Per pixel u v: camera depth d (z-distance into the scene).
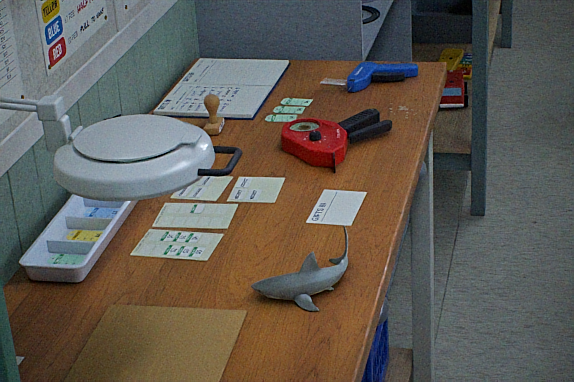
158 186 1.458
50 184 2.051
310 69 2.661
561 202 3.982
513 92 4.899
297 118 2.407
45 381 1.617
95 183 1.456
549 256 3.660
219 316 1.733
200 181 2.159
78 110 2.160
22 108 1.533
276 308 1.751
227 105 2.465
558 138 4.454
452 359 3.193
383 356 2.836
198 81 2.604
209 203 2.080
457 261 3.667
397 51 3.665
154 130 1.532
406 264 3.670
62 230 2.001
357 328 1.688
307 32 2.775
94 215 2.054
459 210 3.975
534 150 4.370
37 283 1.862
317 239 1.936
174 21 2.666
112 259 1.918
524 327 3.311
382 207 2.025
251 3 2.773
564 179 4.137
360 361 1.619
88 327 1.735
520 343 3.241
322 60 2.711
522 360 3.168
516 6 5.933
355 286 1.794
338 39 2.766
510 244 3.743
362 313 1.724
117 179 1.451
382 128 2.285
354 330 1.684
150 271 1.874
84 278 1.863
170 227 2.007
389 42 3.658
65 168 1.488
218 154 2.269
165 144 1.495
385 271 1.831
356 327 1.691
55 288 1.844
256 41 2.813
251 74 2.624
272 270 1.853
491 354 3.202
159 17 2.558
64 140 1.544
